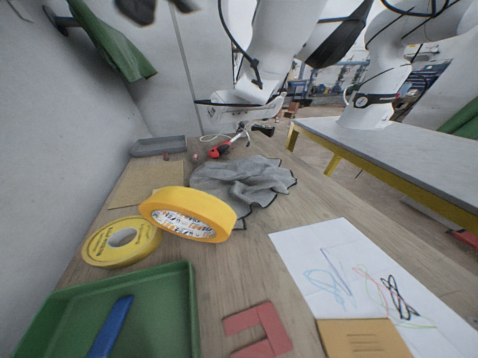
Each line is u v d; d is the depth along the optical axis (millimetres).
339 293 159
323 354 125
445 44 4075
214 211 150
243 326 138
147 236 200
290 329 137
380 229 221
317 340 131
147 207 159
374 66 476
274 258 191
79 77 353
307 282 168
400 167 350
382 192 1316
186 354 125
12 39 226
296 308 150
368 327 135
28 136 209
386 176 372
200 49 595
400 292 158
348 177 1516
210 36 574
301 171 358
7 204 168
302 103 4638
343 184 1424
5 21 224
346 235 214
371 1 238
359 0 237
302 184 316
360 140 493
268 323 139
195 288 158
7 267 155
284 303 153
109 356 125
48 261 191
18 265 163
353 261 185
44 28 292
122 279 161
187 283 168
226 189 288
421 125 1257
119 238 215
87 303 155
